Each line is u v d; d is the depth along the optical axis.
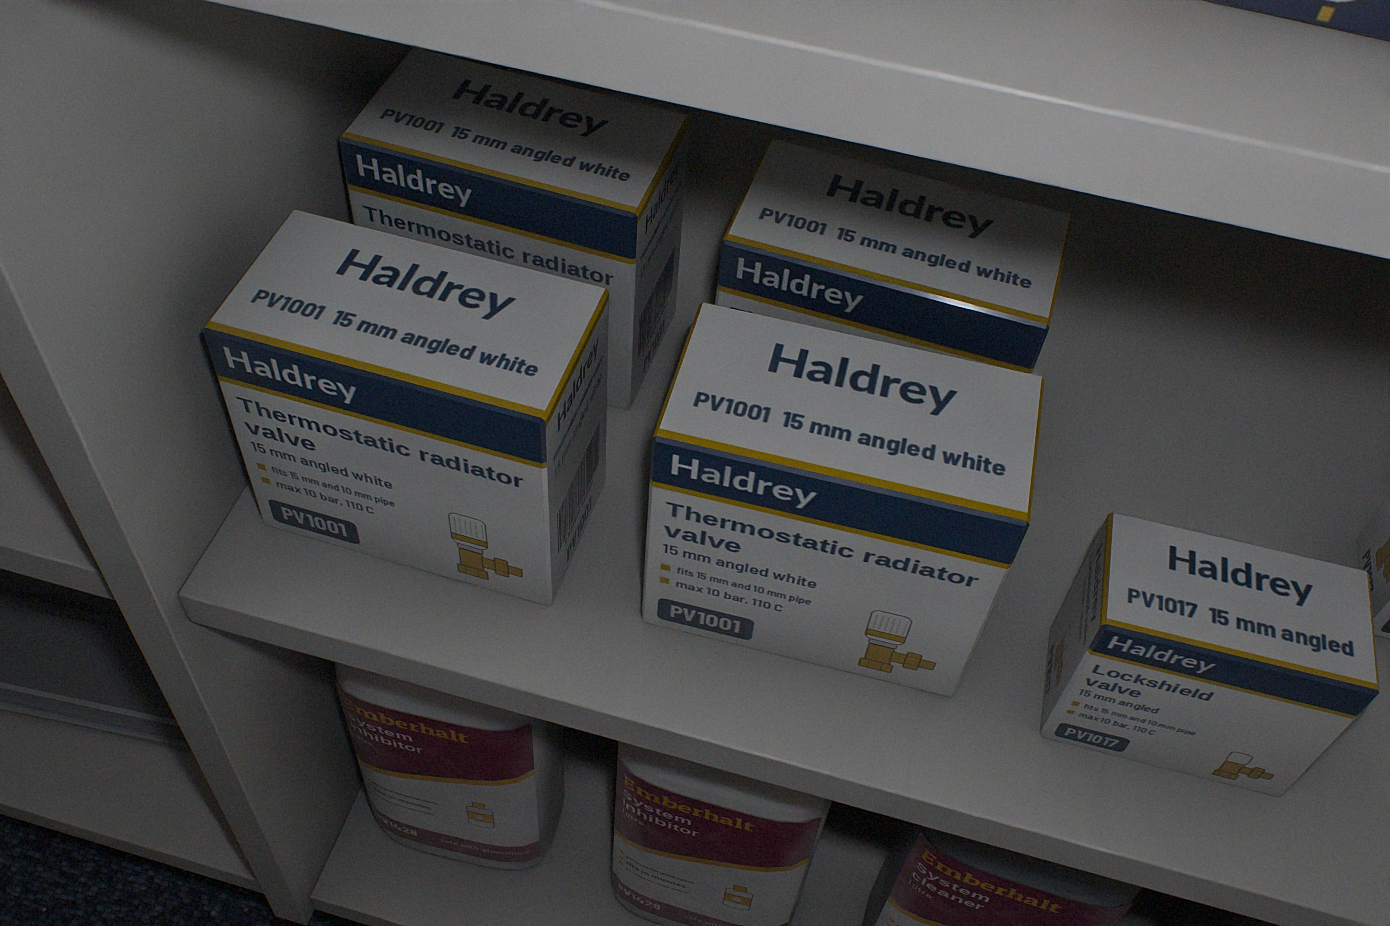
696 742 0.435
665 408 0.389
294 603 0.455
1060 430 0.527
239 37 0.406
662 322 0.534
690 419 0.386
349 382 0.395
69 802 0.695
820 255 0.435
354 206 0.480
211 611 0.457
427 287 0.414
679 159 0.481
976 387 0.402
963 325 0.431
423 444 0.408
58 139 0.334
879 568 0.402
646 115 0.476
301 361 0.394
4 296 0.334
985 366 0.408
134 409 0.399
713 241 0.585
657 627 0.458
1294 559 0.406
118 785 0.703
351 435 0.416
